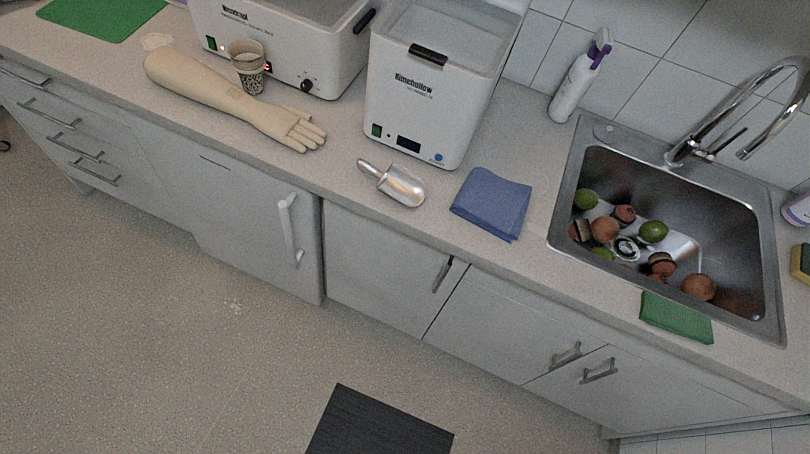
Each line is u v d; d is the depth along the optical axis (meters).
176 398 1.430
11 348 1.435
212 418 1.415
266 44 0.937
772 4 0.812
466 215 0.879
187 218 1.432
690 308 0.855
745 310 0.934
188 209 1.360
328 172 0.903
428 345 1.657
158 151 1.112
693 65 0.950
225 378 1.486
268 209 1.121
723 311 0.864
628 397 1.185
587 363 1.120
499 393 1.600
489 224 0.866
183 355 1.505
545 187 0.974
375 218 0.895
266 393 1.480
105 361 1.457
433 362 1.625
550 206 0.946
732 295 0.989
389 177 0.909
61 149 1.446
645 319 0.822
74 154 1.434
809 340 0.861
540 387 1.399
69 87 1.068
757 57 0.889
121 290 1.592
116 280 1.609
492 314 1.118
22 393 1.372
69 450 1.312
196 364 1.496
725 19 0.860
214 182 1.124
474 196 0.898
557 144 1.056
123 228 1.723
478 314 1.152
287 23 0.868
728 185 1.067
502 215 0.884
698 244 1.171
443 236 0.861
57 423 1.344
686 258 1.144
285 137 0.901
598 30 0.972
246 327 1.589
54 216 1.706
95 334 1.498
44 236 1.657
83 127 1.227
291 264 1.208
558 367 1.222
